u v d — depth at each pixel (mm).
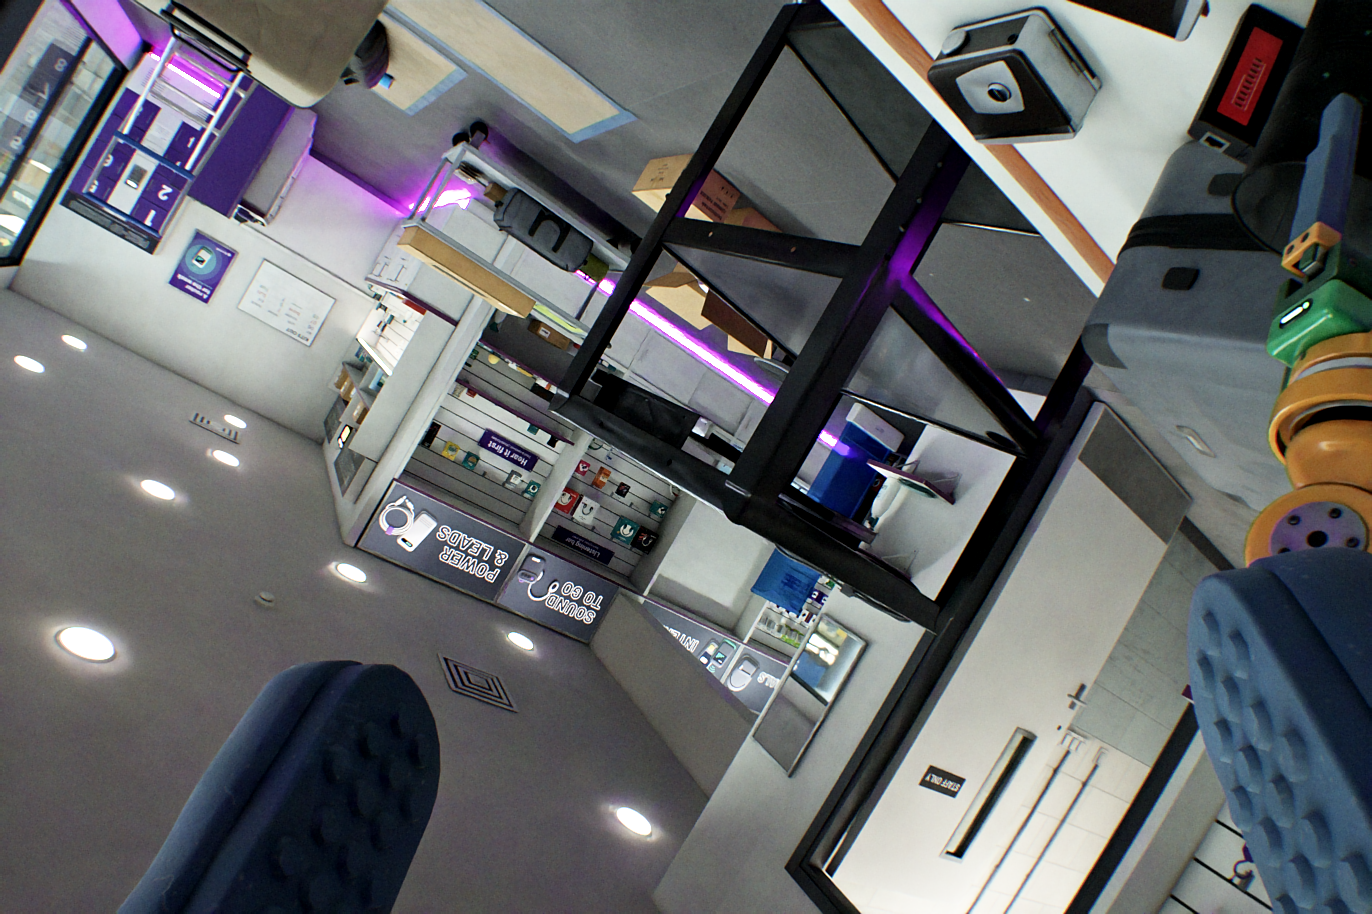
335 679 67
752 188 2939
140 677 2906
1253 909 1801
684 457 1233
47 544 3389
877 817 2992
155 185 7279
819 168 2490
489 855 3127
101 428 5227
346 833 62
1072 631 3245
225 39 1471
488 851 3151
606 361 6475
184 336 8043
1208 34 555
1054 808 3843
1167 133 684
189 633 3433
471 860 3026
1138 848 1853
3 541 3179
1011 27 647
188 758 2634
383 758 68
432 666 4659
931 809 3130
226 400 8273
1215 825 1966
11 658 2533
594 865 3499
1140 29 591
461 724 4137
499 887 2955
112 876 1969
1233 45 504
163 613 3459
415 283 6023
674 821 4433
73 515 3805
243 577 4339
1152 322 606
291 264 8309
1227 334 550
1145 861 1857
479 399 6454
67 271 7451
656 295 3624
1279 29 498
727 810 3389
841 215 2736
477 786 3610
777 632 7989
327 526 6117
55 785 2141
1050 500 2978
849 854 2978
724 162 2852
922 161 1136
